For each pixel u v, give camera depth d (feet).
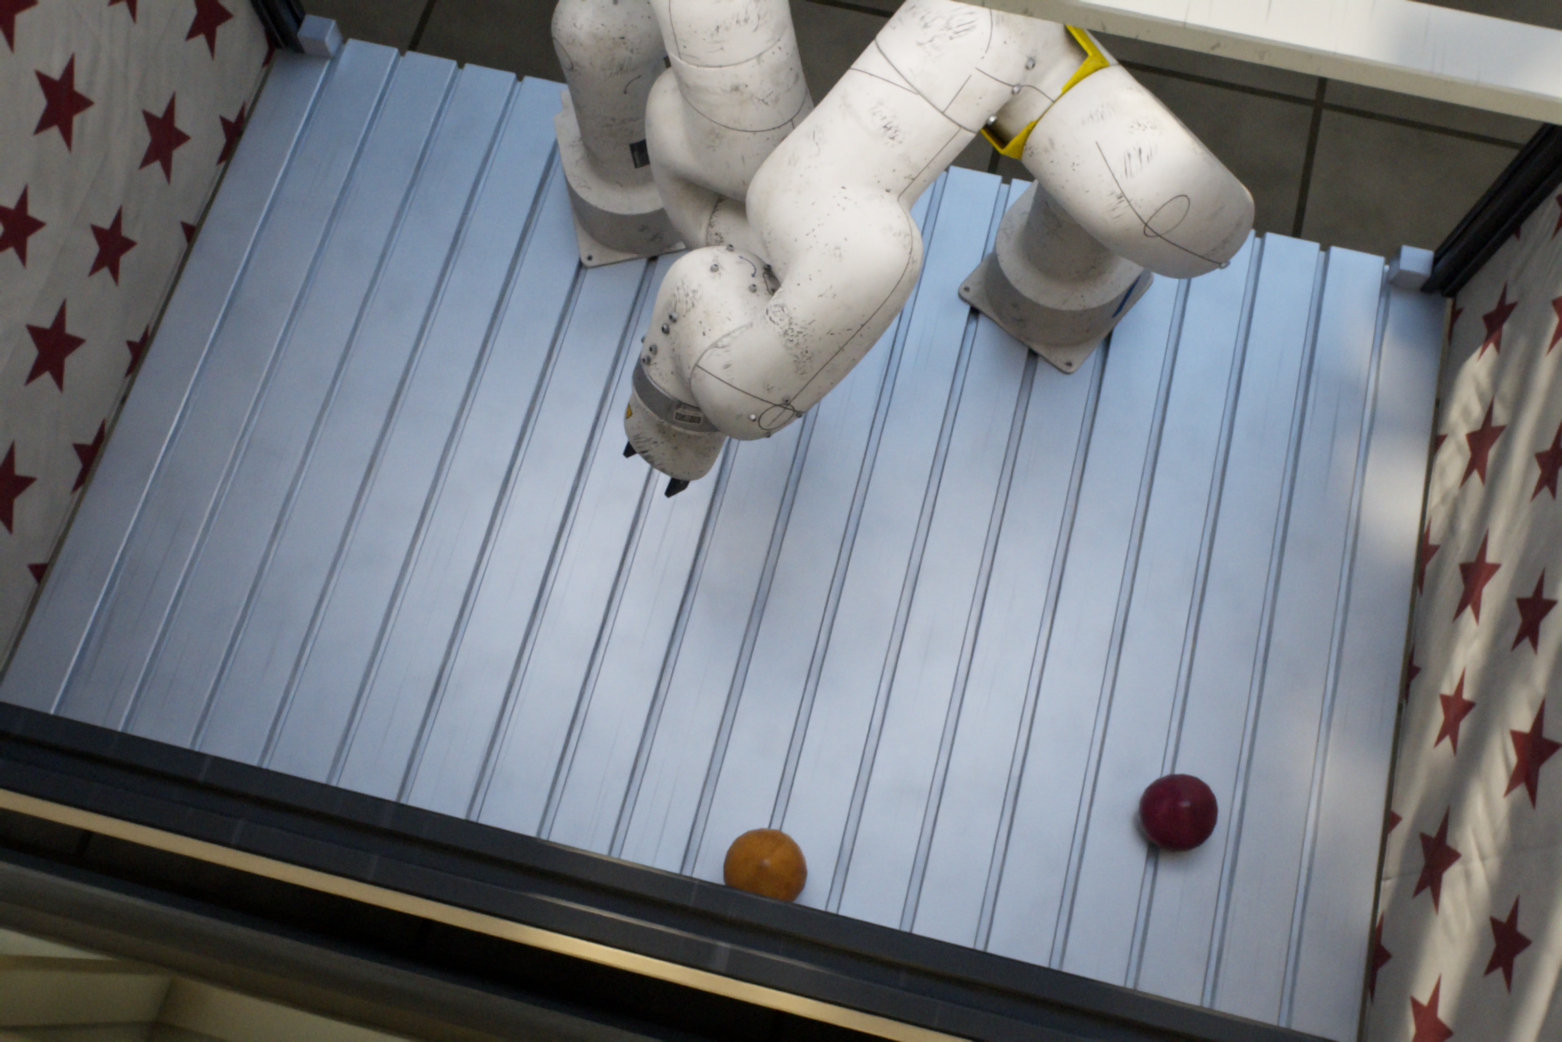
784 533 3.954
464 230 4.300
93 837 6.532
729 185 3.060
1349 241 7.503
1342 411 4.066
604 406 4.116
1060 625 3.867
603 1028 5.013
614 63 3.471
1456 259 3.988
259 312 4.170
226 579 3.911
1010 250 3.952
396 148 4.345
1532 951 2.802
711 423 2.973
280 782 1.669
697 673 3.826
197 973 3.678
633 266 4.216
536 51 7.885
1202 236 2.945
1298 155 7.669
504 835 1.650
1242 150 7.679
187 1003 3.514
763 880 3.484
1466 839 3.217
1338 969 3.584
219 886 6.462
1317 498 3.982
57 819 1.657
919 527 3.998
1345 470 4.009
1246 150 7.679
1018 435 4.086
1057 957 3.631
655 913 1.643
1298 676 3.822
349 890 1.630
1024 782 3.733
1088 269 3.824
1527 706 3.075
